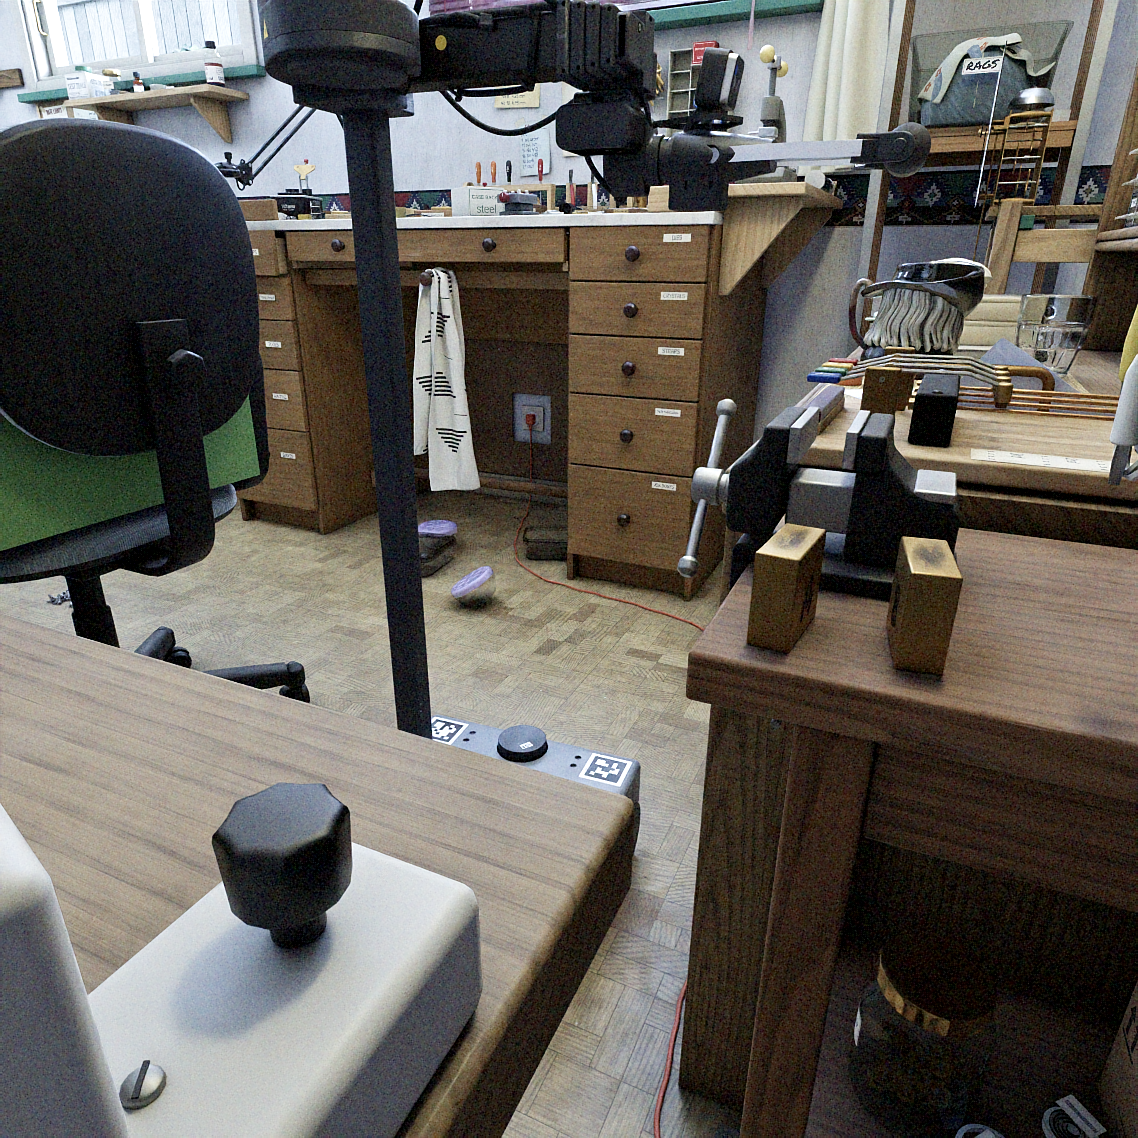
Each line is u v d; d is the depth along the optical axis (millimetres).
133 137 918
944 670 340
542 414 2701
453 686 1614
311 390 2329
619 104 706
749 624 358
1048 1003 602
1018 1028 582
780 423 418
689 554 459
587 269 1811
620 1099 825
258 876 100
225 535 2481
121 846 166
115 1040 98
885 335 985
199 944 111
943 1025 471
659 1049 877
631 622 1898
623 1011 921
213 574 2178
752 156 715
